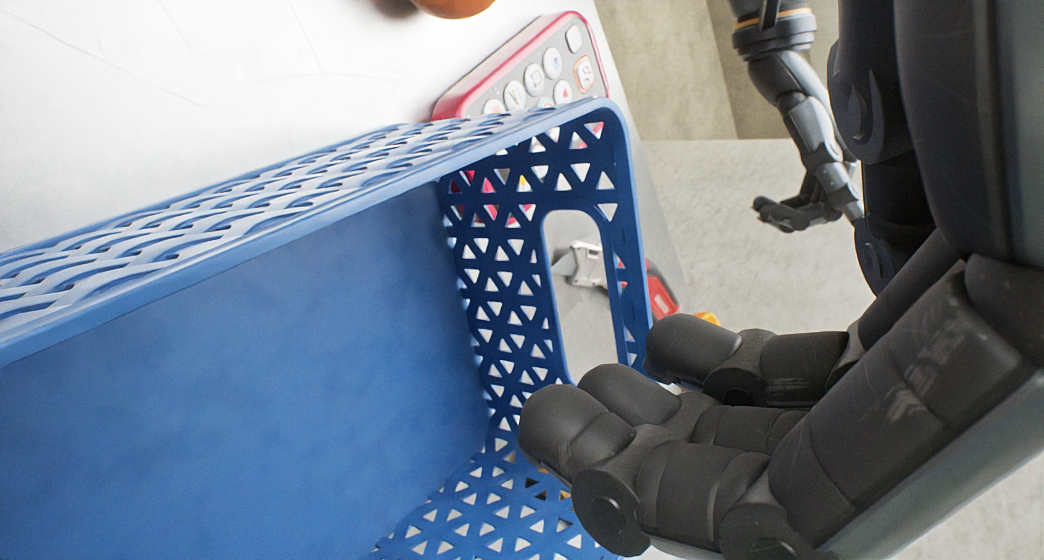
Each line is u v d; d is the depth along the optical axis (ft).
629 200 0.939
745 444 0.373
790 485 0.270
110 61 0.746
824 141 1.674
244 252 0.490
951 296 0.221
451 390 1.198
